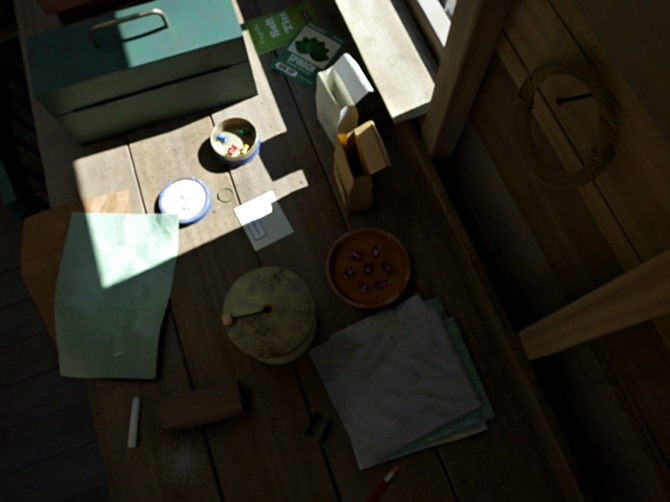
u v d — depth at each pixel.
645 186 0.383
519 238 0.617
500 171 0.606
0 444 1.449
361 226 0.739
